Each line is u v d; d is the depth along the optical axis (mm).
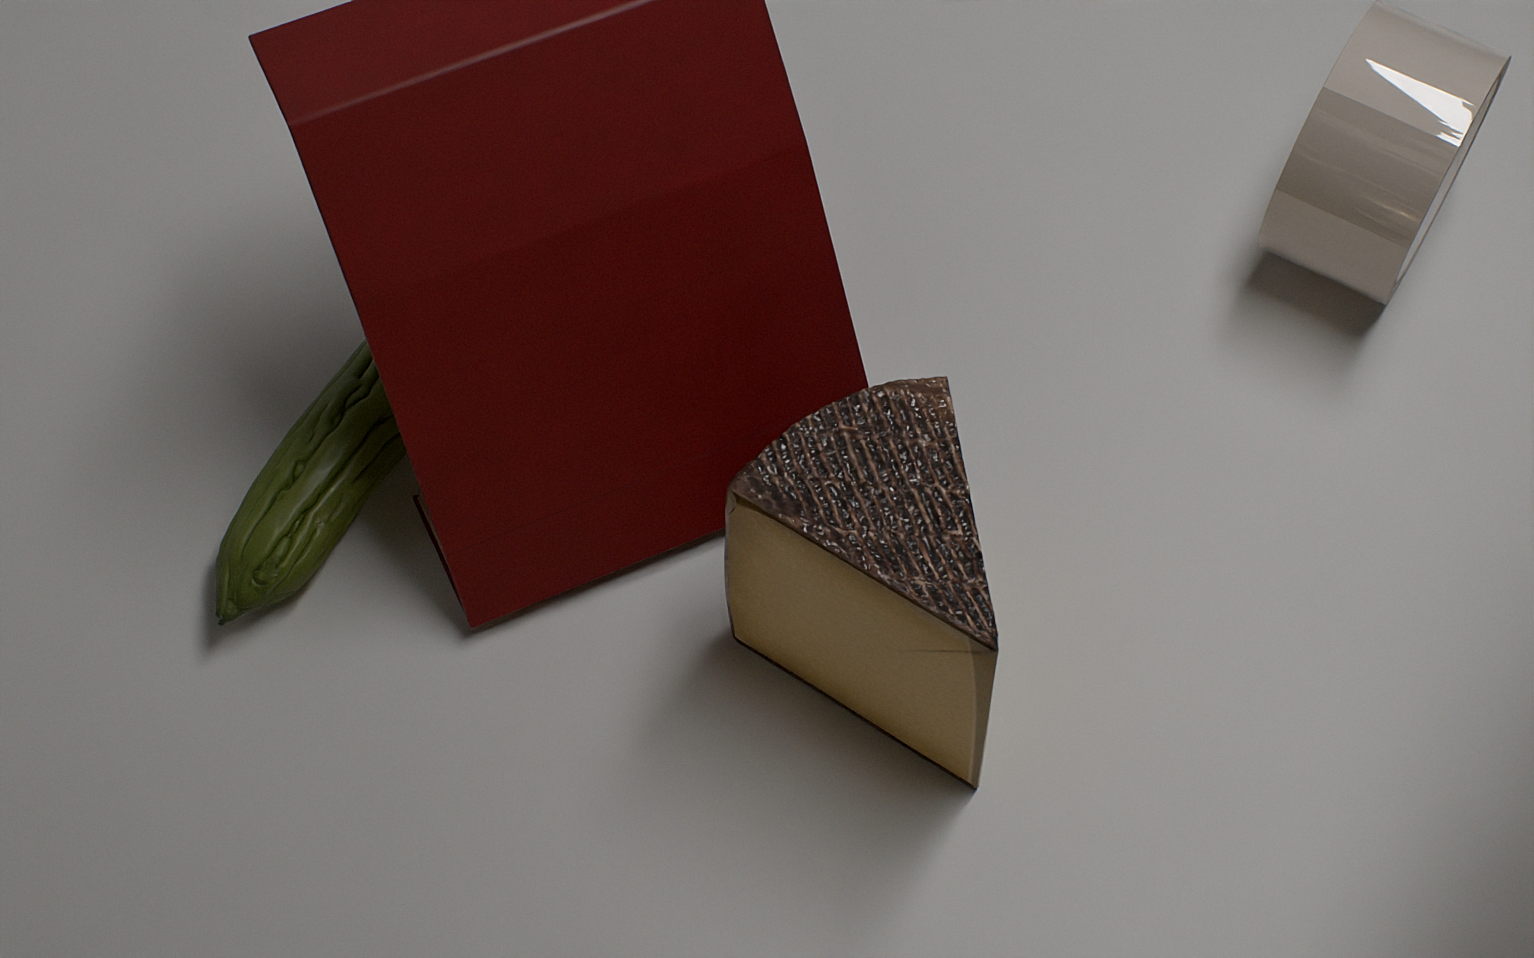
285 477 765
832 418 697
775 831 741
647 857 736
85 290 836
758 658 770
